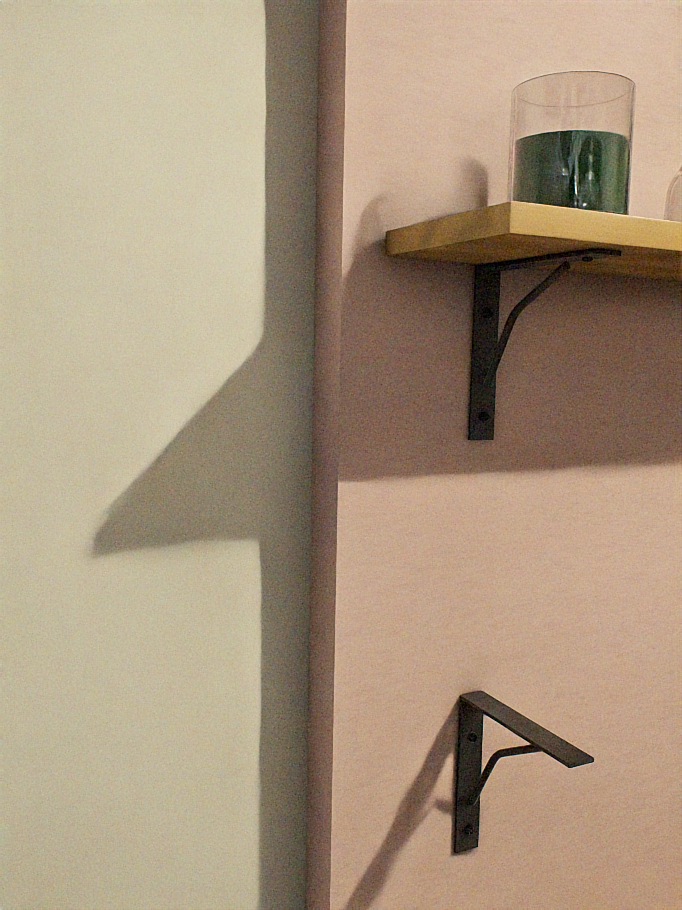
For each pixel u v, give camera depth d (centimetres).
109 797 59.3
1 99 51.7
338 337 59.1
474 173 62.3
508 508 67.0
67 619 56.7
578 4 65.0
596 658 72.9
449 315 62.6
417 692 64.8
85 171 54.3
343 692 61.9
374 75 57.9
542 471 68.1
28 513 54.9
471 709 66.8
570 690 72.0
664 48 69.3
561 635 70.9
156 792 60.8
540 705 70.6
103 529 57.2
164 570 59.4
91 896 59.5
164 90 56.0
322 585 62.7
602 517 71.6
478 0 61.0
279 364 61.7
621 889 77.3
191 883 62.8
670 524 75.3
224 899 64.2
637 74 68.3
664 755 78.1
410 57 59.0
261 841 65.1
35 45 52.3
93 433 56.3
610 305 69.6
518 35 62.8
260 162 59.5
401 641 63.7
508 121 63.2
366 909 64.8
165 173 56.6
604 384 70.1
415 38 59.0
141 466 57.9
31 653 55.9
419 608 64.1
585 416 69.6
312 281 62.2
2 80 51.7
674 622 76.8
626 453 72.1
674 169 71.2
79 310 55.1
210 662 61.7
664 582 75.7
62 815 57.9
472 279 63.2
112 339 56.2
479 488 65.5
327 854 63.4
